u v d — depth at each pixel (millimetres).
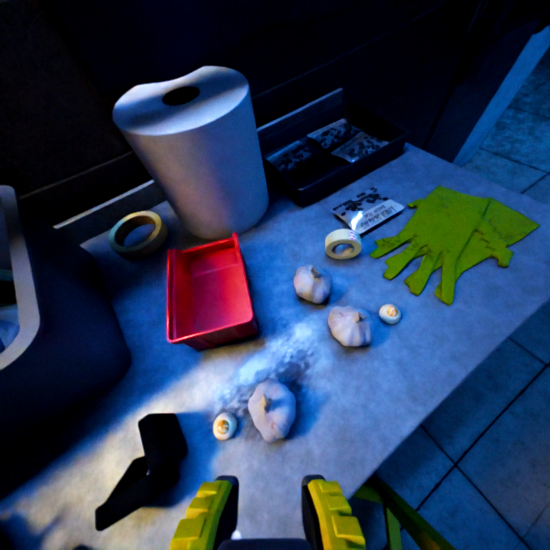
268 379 282
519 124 1870
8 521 268
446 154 1394
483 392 1000
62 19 232
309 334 334
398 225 415
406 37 670
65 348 248
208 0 271
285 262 401
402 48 686
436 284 350
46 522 263
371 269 376
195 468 269
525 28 989
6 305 327
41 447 300
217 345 340
